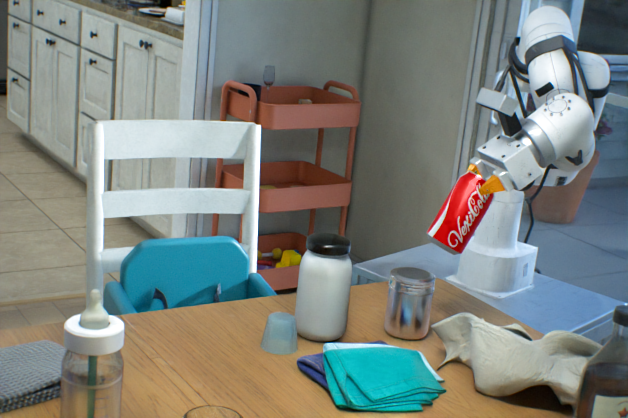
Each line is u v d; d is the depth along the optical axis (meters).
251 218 2.105
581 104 1.458
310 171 3.743
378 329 1.497
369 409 1.234
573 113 1.451
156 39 3.860
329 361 1.277
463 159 3.360
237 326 1.452
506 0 3.169
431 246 2.103
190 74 3.488
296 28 3.620
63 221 4.325
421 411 1.250
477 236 1.867
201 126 2.043
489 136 3.289
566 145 1.463
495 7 3.213
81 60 4.597
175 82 3.753
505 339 1.302
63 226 4.258
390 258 1.995
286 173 3.740
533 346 1.288
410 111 3.603
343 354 1.289
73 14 4.645
